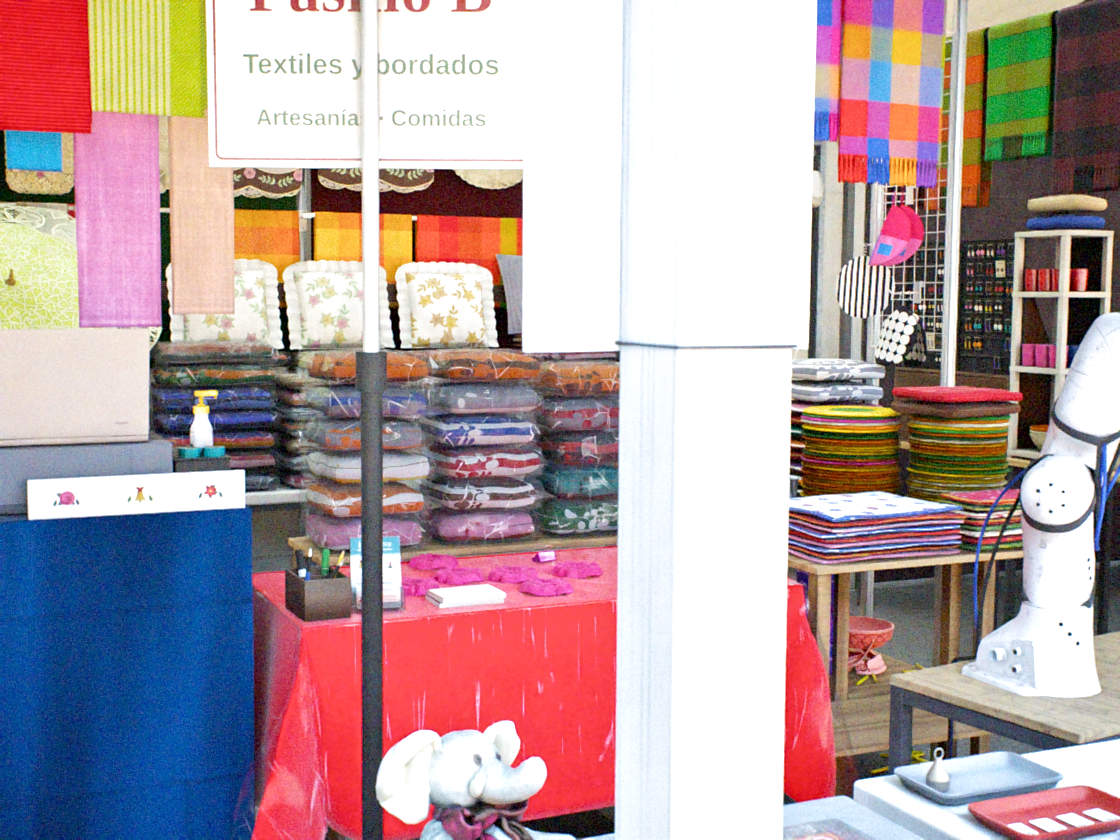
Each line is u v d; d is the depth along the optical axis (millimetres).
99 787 2865
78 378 2841
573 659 3115
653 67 852
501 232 5631
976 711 2282
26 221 4657
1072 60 5145
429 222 5504
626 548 903
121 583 2849
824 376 4252
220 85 2157
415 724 2953
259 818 2746
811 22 945
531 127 869
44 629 2796
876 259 4285
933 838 1782
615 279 901
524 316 878
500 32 2138
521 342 5759
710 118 828
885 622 4259
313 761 2920
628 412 895
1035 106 5318
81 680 2833
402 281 5367
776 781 886
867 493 3838
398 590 3022
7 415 2804
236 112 2160
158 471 2924
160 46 3131
